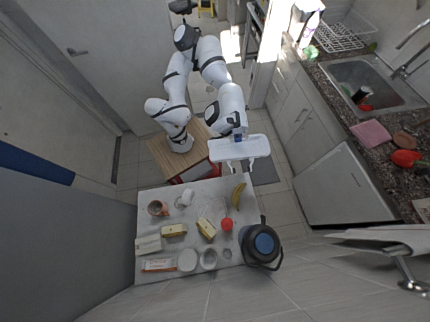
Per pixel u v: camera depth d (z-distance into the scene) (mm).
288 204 1551
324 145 1095
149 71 1314
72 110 1381
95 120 1655
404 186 689
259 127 1970
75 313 460
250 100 1980
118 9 942
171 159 1053
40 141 1069
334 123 979
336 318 257
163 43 1168
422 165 738
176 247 765
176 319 351
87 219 561
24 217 381
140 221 825
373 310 259
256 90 1799
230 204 844
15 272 347
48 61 1155
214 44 603
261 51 1431
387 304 267
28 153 831
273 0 1104
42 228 415
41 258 401
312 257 635
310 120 1192
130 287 709
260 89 1808
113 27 1005
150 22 1040
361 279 374
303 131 1300
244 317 310
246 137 491
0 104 889
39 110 1099
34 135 1038
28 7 833
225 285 506
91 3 888
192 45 628
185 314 365
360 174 844
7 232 346
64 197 490
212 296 439
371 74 1057
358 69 1127
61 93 1301
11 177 370
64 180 1020
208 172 1504
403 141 792
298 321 267
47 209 435
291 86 1354
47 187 446
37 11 854
